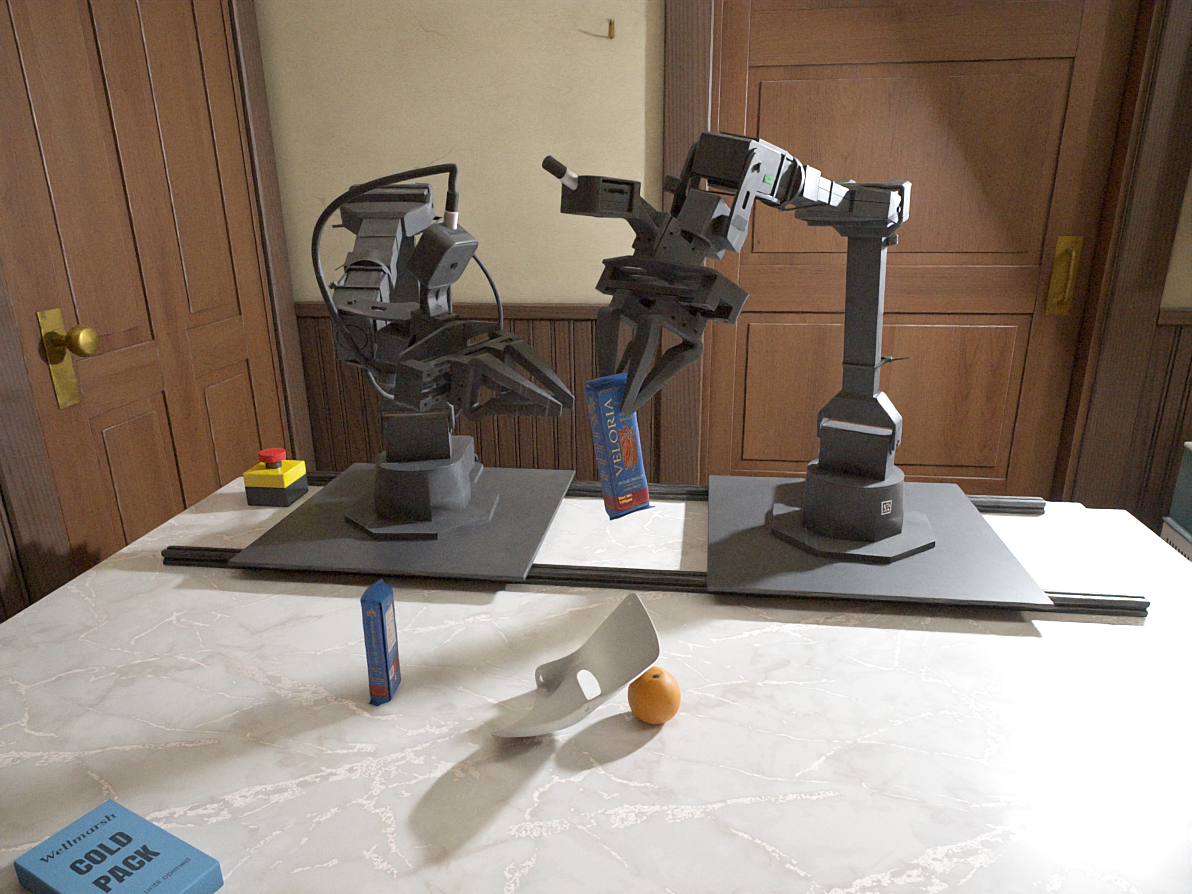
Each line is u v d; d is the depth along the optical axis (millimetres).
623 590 983
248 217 1861
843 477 1039
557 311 1961
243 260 1846
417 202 942
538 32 1786
